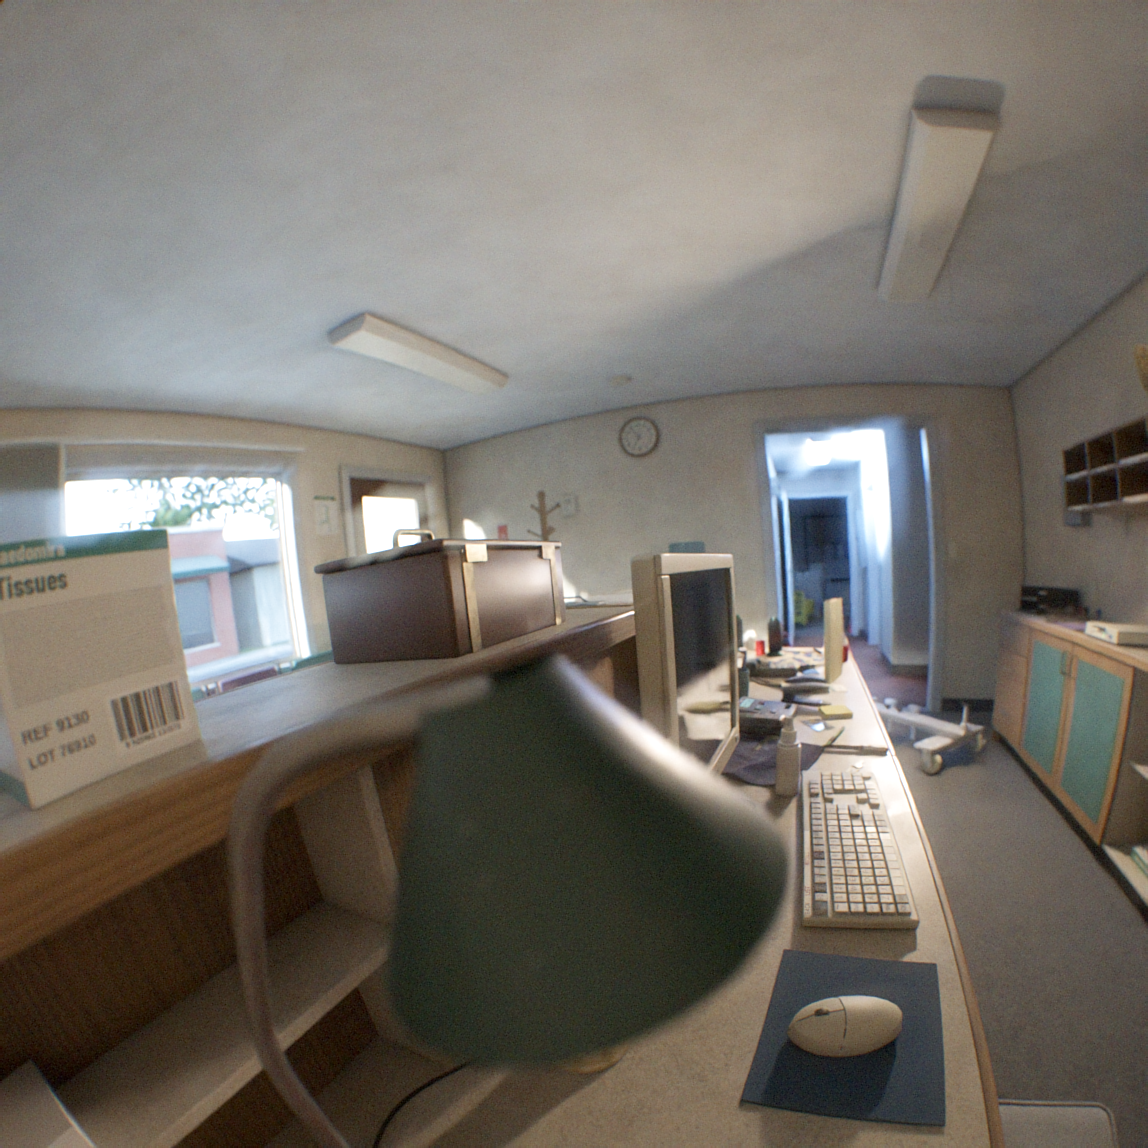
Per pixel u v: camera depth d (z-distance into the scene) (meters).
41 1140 0.093
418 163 0.933
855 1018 0.357
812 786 0.845
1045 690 1.964
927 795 2.253
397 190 1.034
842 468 6.536
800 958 0.484
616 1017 0.083
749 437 3.487
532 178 1.093
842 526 9.592
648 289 1.903
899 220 1.135
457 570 0.447
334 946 0.321
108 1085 0.163
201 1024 0.230
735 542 3.745
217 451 2.407
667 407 3.642
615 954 0.088
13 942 0.103
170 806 0.181
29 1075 0.123
